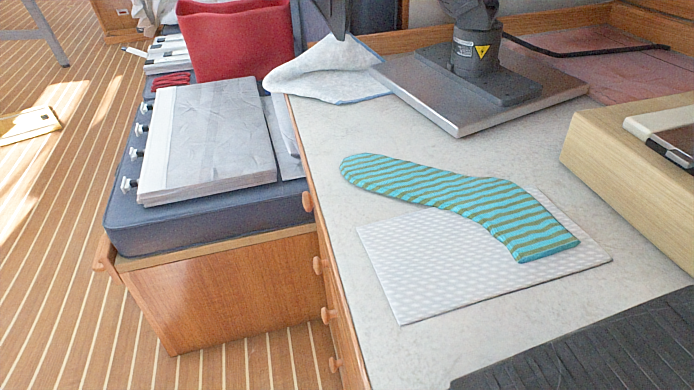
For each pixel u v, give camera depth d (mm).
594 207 396
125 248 862
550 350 231
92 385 1056
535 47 620
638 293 321
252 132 1004
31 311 1238
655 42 694
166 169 894
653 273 335
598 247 354
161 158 927
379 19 704
